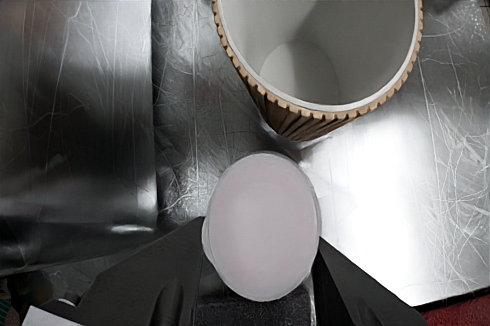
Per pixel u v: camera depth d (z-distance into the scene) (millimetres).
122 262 80
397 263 193
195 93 230
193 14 241
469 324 167
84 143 108
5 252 65
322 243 118
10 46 68
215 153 221
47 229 82
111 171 128
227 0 128
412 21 107
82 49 111
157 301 71
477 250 185
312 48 221
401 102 210
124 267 79
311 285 199
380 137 208
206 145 223
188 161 223
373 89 129
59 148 91
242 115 223
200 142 224
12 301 219
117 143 137
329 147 212
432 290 186
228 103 225
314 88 216
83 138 108
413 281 190
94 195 111
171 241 98
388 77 114
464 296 181
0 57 64
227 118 224
